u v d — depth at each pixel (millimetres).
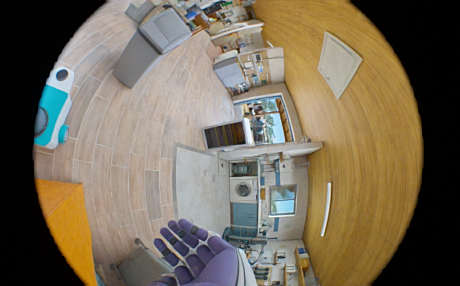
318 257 786
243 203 2649
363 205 351
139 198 733
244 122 1633
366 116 347
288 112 3120
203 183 1838
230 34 2311
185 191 1394
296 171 2742
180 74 1373
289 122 3208
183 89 1482
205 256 60
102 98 358
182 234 82
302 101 2217
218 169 2435
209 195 1958
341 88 608
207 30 2063
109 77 348
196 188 1637
